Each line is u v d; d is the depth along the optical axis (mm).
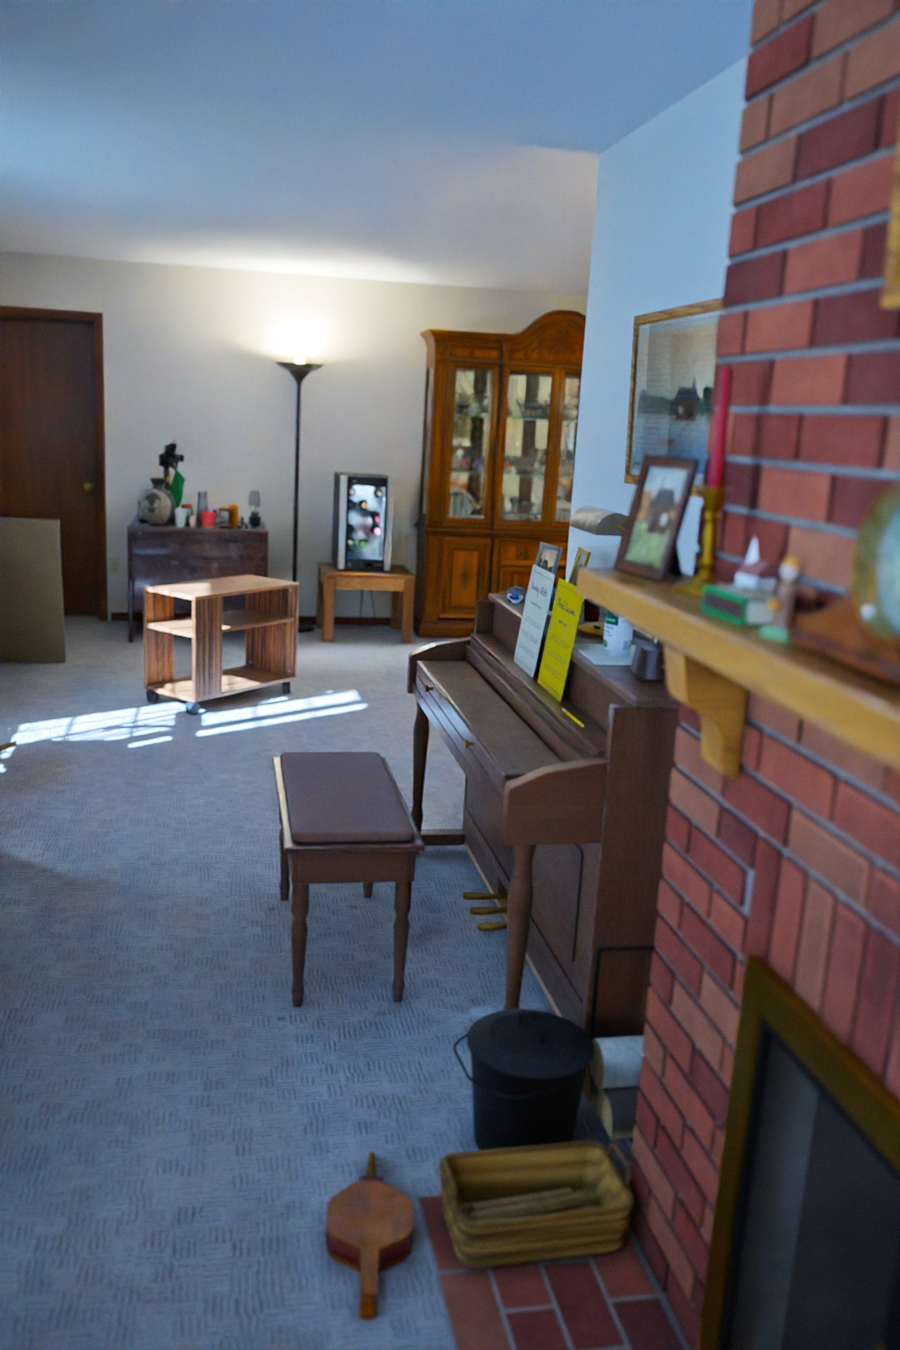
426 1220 2206
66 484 7860
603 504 3760
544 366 7751
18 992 2972
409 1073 2703
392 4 2536
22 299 7419
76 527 7940
